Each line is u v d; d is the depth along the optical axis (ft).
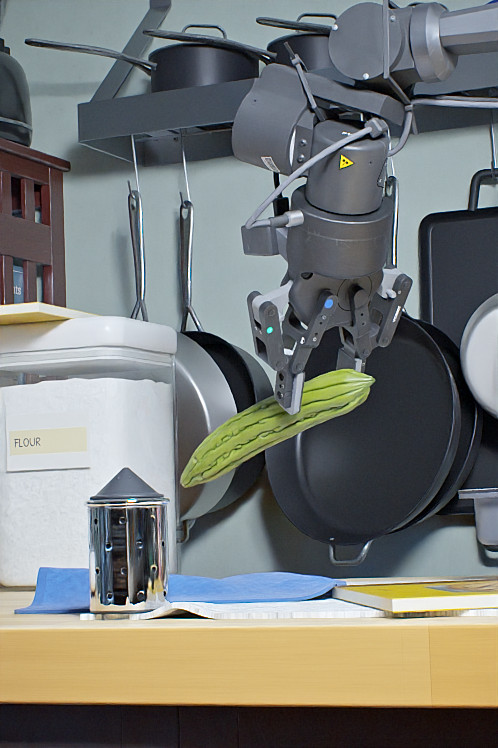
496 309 8.110
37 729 3.499
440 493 8.588
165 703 3.284
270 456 8.680
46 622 3.564
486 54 8.229
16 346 5.266
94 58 9.975
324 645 3.164
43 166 9.757
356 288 4.315
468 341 8.179
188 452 8.665
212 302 9.590
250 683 3.217
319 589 4.104
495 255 8.901
